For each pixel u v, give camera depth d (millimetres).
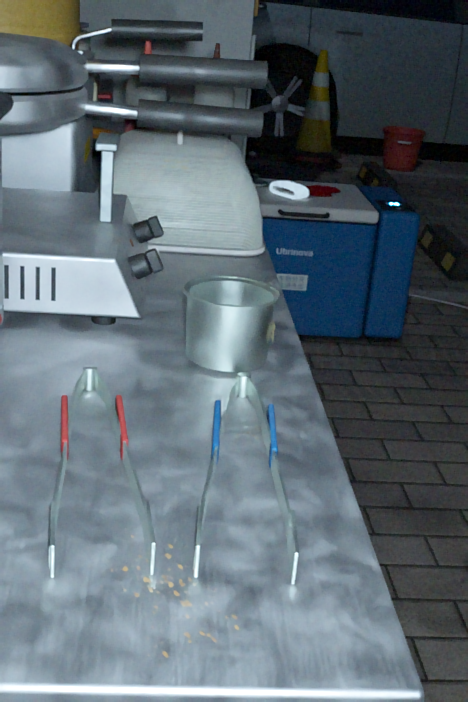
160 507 554
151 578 489
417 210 4997
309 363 2886
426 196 5354
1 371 715
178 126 857
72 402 638
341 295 3004
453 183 5786
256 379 741
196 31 1075
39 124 787
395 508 2127
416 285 3735
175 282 951
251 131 861
